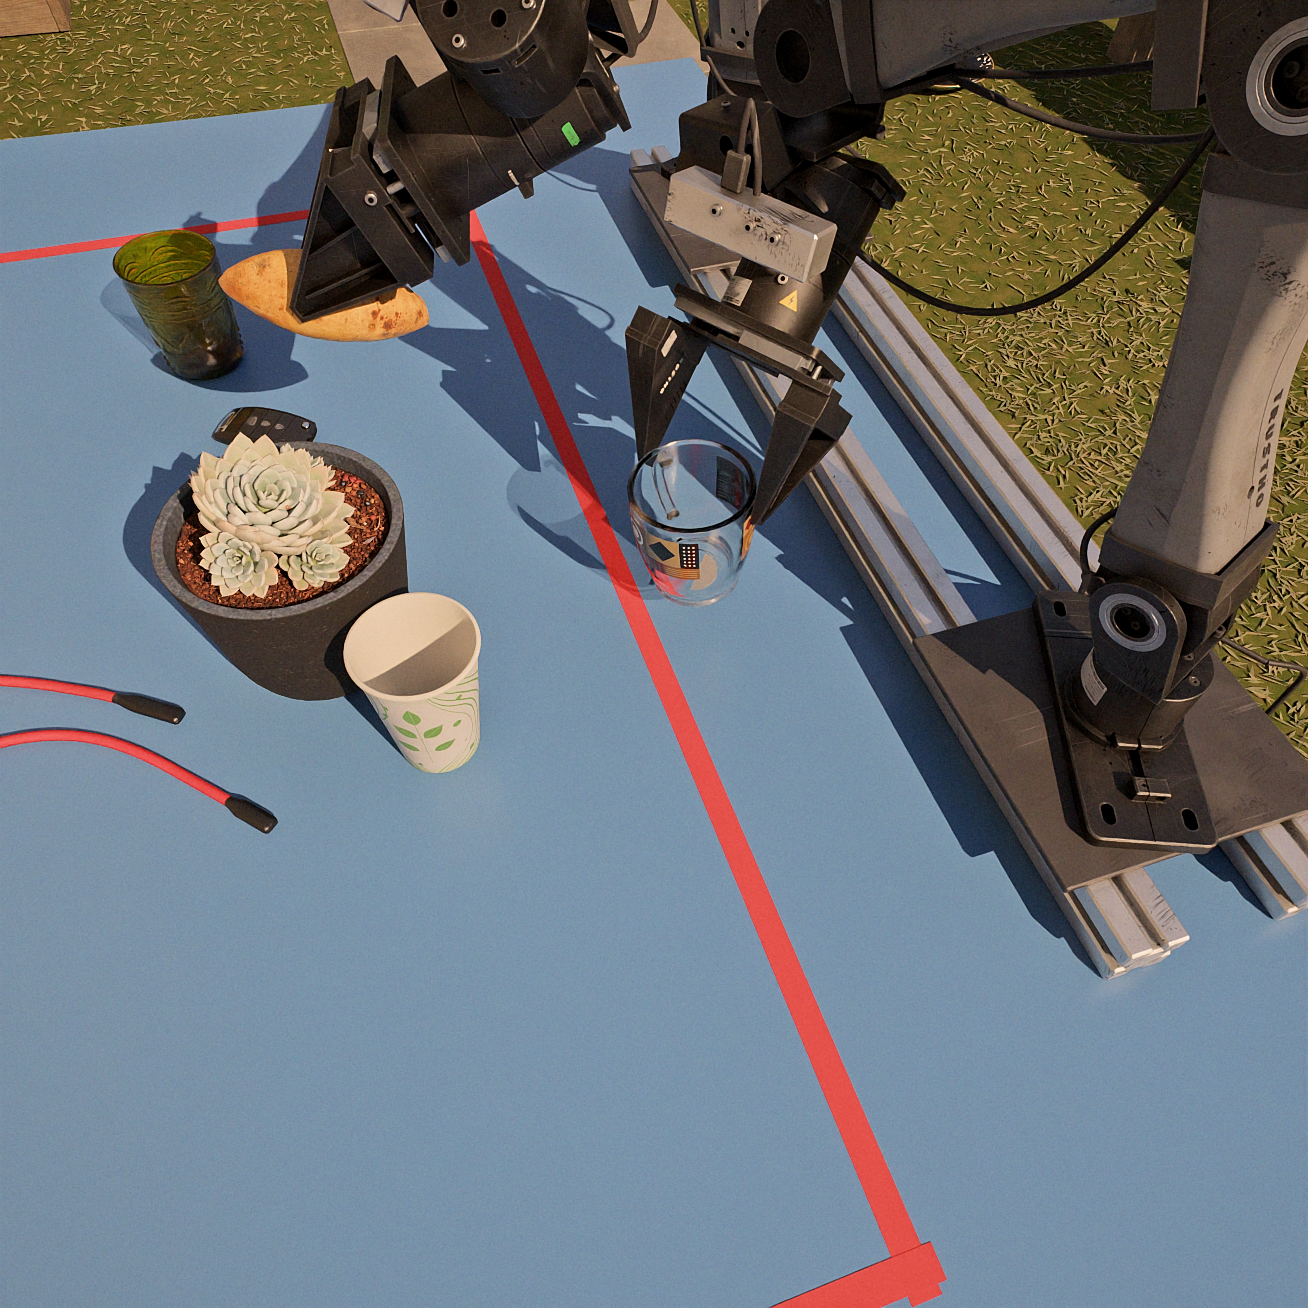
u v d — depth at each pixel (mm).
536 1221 507
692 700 696
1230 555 507
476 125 501
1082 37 2970
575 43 453
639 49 2869
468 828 634
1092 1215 515
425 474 824
